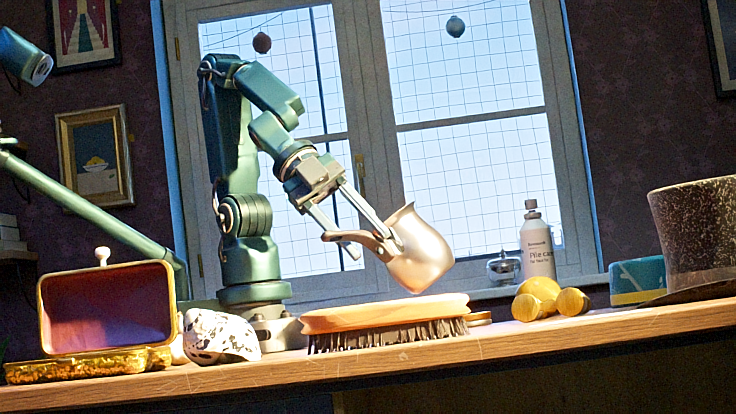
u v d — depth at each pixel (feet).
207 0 12.432
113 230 5.754
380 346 4.473
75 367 4.589
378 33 12.282
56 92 12.020
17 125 12.035
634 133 11.405
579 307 5.258
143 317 4.992
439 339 4.401
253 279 6.006
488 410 5.339
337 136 12.228
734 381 5.236
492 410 5.337
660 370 5.275
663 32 11.454
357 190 12.137
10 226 11.606
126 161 11.764
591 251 11.863
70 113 11.864
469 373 4.301
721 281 4.653
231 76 6.100
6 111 12.060
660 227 5.038
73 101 11.993
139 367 4.551
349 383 4.341
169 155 12.025
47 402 4.400
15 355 11.843
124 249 11.815
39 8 12.115
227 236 6.107
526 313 5.361
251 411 4.376
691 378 5.258
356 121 12.195
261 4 12.398
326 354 4.321
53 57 11.966
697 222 4.845
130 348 4.909
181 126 12.384
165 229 11.789
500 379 5.345
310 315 4.472
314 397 4.356
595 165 11.419
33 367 4.632
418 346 4.281
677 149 11.351
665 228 4.993
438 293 11.985
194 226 12.285
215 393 4.344
